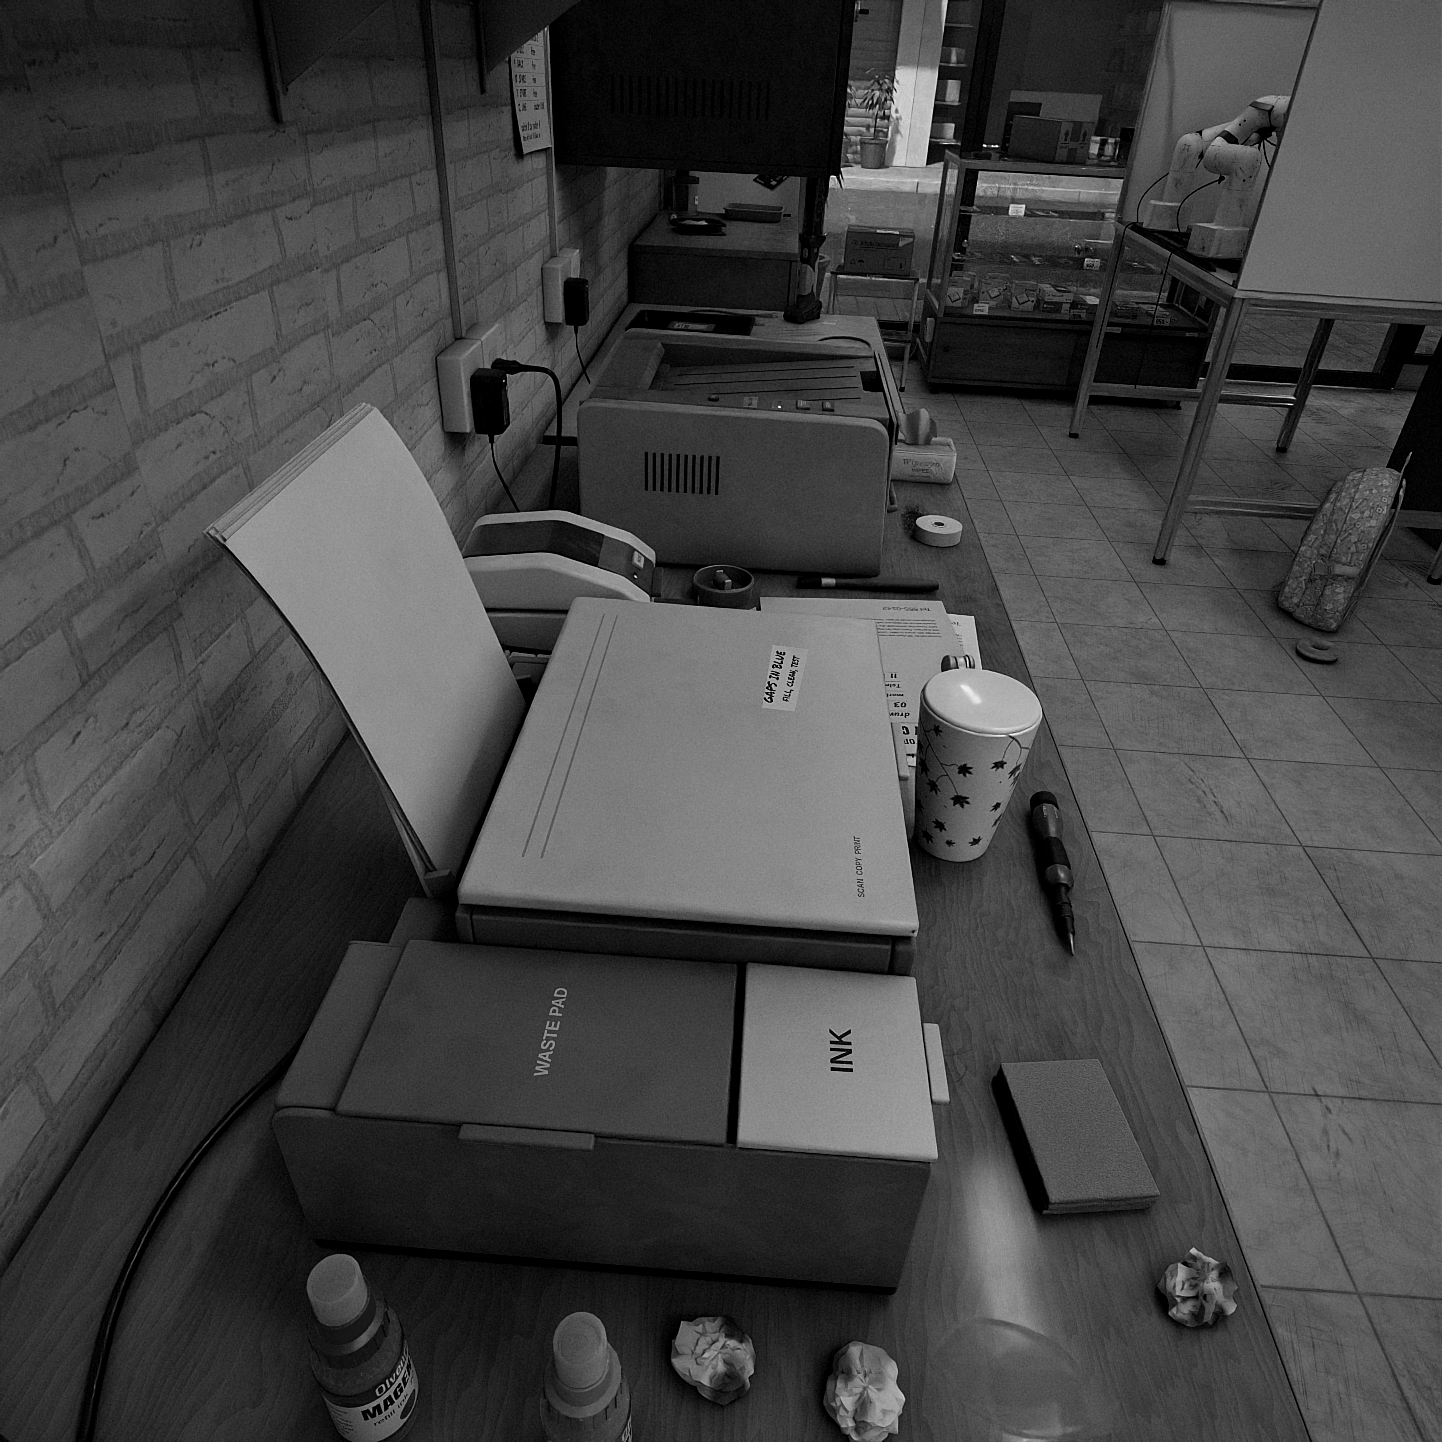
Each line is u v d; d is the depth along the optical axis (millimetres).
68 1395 457
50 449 514
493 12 1146
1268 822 2067
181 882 664
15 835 508
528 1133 439
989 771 722
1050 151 4037
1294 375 4944
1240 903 1862
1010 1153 581
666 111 1535
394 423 987
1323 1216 1356
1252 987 1692
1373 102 2390
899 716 952
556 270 1548
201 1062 608
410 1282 506
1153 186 3639
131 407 577
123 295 563
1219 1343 498
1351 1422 1147
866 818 577
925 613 1126
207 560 669
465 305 1186
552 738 624
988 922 735
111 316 554
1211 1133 1456
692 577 1188
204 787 685
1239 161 2815
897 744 646
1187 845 1995
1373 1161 1428
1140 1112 607
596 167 1941
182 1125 573
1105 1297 514
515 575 917
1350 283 2614
